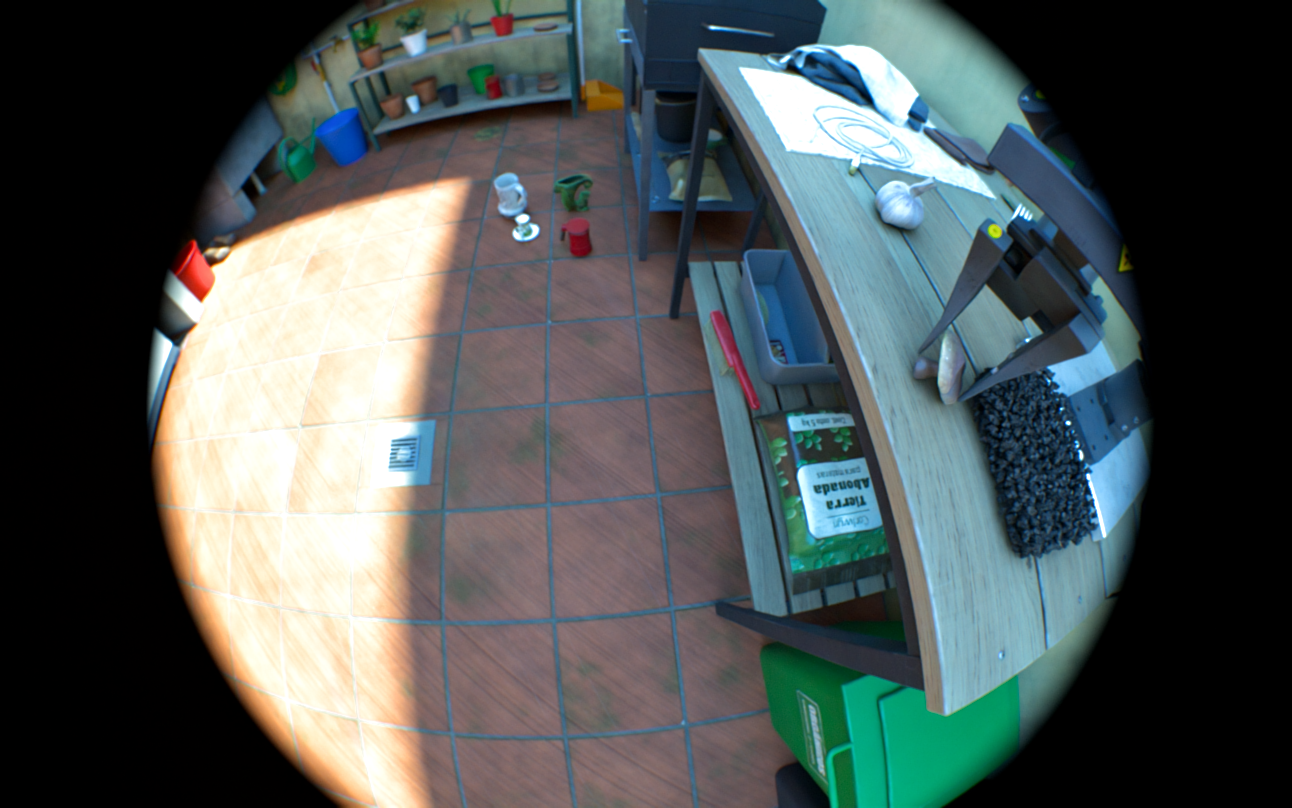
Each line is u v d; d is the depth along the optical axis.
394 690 0.768
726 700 0.819
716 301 1.013
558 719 0.783
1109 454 0.234
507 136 1.740
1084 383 0.266
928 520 0.226
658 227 1.454
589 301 1.283
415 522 0.958
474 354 1.181
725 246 1.427
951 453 0.247
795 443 0.761
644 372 1.182
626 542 0.972
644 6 0.637
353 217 1.472
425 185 1.558
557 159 1.645
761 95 0.455
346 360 1.155
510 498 1.003
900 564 0.252
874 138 0.431
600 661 0.849
